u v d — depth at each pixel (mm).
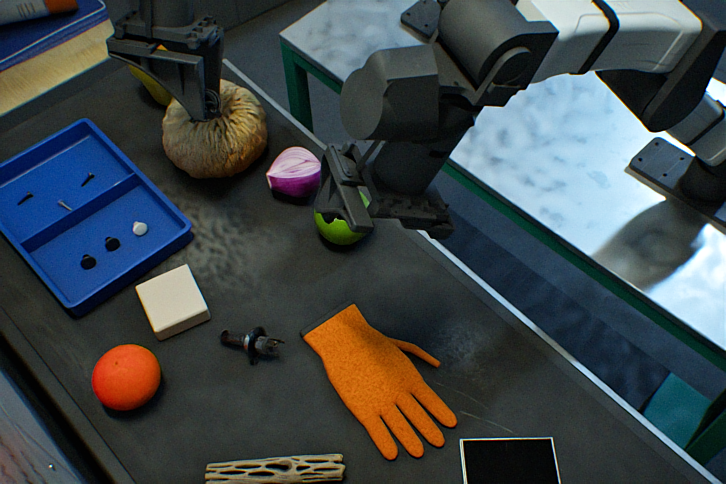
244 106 1086
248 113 1092
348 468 904
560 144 1165
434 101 614
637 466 902
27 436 720
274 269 1054
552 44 632
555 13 644
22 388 1046
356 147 736
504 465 902
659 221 1086
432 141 671
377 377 950
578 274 2176
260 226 1093
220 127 1066
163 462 913
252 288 1038
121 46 863
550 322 1738
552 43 631
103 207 1110
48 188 1130
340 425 932
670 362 2029
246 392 957
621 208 1099
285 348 989
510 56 607
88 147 1171
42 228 1059
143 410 948
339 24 1317
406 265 1053
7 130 1264
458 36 628
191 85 896
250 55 2674
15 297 1038
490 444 915
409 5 1340
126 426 938
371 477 898
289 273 1050
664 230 1078
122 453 920
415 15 1311
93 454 926
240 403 950
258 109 1115
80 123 1159
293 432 929
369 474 900
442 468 903
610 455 909
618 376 1666
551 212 1098
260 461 888
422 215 717
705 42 719
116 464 918
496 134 1179
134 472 908
